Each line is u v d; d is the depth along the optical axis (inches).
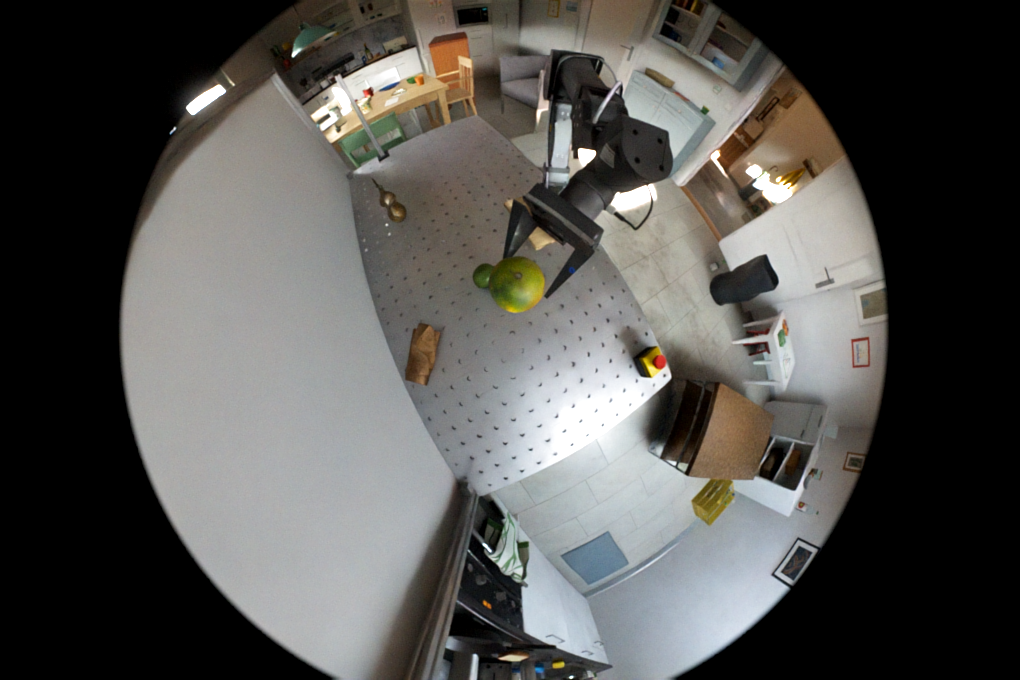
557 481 44.46
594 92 5.35
